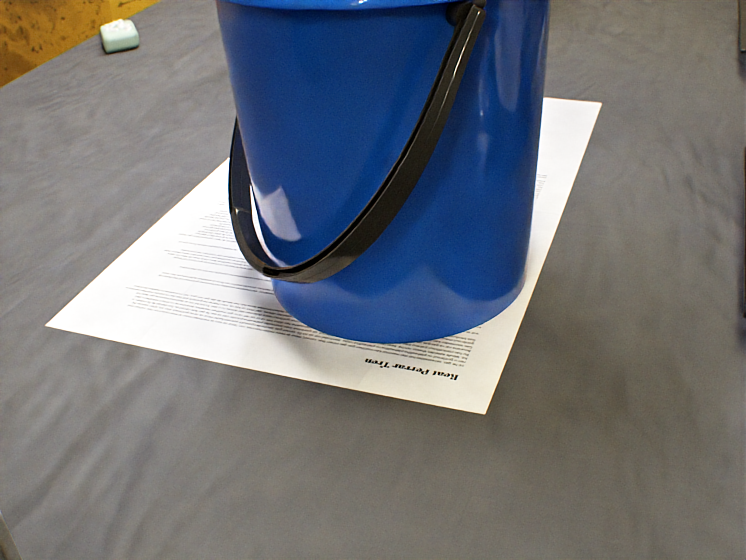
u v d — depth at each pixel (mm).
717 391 586
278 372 644
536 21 568
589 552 482
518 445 561
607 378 609
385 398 611
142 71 1258
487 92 562
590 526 498
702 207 802
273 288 724
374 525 514
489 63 551
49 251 824
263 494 542
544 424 575
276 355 661
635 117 989
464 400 602
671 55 1164
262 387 631
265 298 727
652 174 865
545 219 803
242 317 706
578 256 746
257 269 657
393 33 521
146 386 641
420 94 546
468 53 507
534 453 553
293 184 610
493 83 561
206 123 1062
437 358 643
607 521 500
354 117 557
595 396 594
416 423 587
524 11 550
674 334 644
